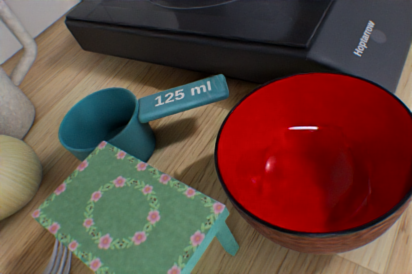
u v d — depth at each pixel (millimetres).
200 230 174
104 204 199
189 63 336
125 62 406
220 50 299
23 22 488
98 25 370
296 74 224
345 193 220
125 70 395
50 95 399
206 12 322
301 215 217
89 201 203
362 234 155
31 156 286
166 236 176
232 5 318
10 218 291
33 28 502
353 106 226
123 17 356
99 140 320
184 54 329
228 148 218
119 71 396
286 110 243
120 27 354
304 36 262
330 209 216
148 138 289
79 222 195
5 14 324
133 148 273
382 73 259
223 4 324
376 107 211
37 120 373
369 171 220
